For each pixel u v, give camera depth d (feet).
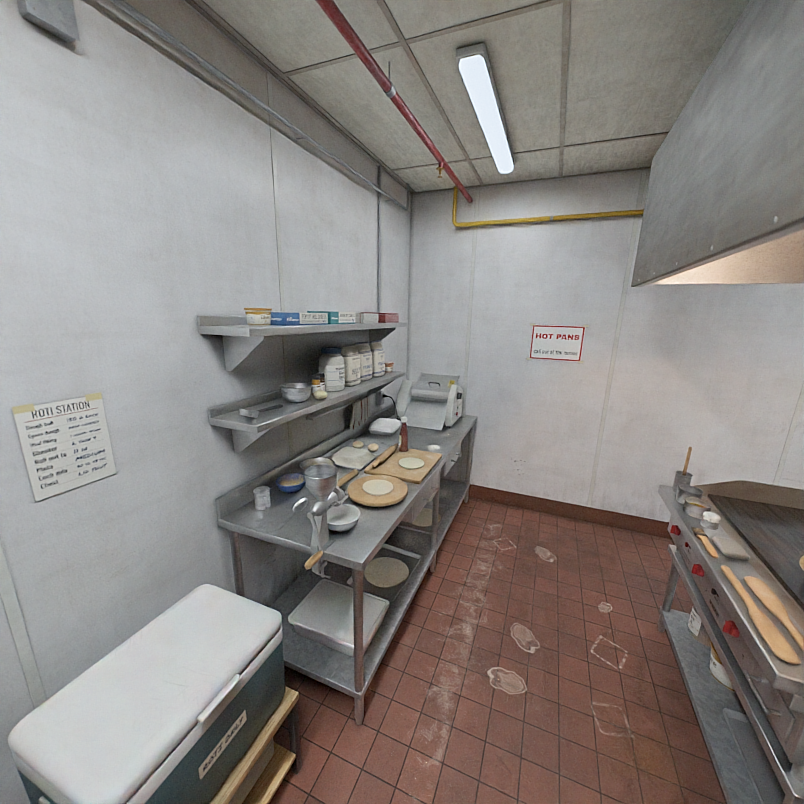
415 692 5.928
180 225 4.463
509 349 10.756
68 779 2.731
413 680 6.121
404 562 8.034
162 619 4.141
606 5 4.178
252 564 6.324
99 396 3.849
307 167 6.471
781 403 8.663
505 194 9.893
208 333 4.778
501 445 11.499
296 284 6.554
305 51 5.021
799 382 8.455
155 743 2.966
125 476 4.200
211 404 5.172
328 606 6.367
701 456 9.518
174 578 4.941
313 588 6.757
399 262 10.594
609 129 6.923
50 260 3.367
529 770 4.943
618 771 4.954
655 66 5.171
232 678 3.582
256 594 6.507
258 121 5.369
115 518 4.151
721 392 9.055
